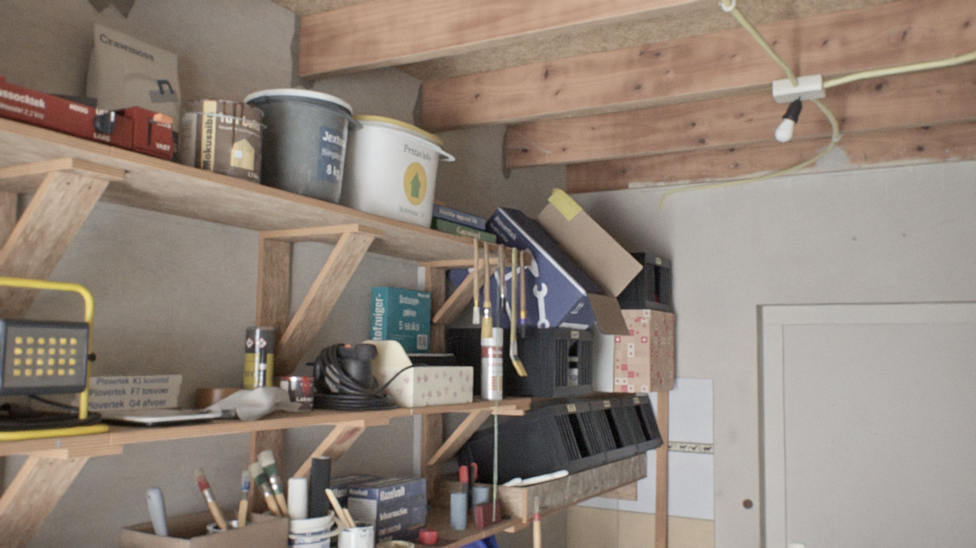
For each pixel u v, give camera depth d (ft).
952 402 10.615
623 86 8.198
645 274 10.686
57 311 5.445
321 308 6.903
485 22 6.640
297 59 7.546
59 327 4.329
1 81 4.024
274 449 7.059
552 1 6.366
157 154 4.806
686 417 11.669
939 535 10.553
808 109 9.284
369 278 8.390
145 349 6.030
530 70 8.716
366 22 7.228
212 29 6.682
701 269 11.782
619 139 10.335
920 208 10.515
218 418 5.452
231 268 6.778
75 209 4.728
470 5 6.724
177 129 5.961
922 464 10.714
